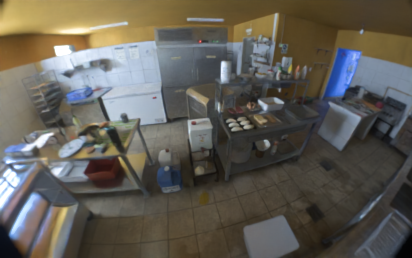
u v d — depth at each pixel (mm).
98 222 1118
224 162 1769
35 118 2096
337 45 3358
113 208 1296
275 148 1782
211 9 2769
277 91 3810
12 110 1521
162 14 2997
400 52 1700
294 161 1951
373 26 1836
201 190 1593
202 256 956
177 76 2473
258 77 1501
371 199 1018
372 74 2509
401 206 538
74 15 1789
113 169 1418
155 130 2777
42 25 1637
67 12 1549
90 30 3391
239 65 5240
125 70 2844
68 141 1137
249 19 3724
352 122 1795
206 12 3038
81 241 895
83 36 3913
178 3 2264
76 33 3278
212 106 1921
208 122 1575
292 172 1769
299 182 1608
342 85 4324
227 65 1324
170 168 1512
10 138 1426
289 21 2810
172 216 1293
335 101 2169
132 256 896
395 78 1941
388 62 2038
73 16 1821
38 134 1198
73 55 2330
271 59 3288
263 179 1707
